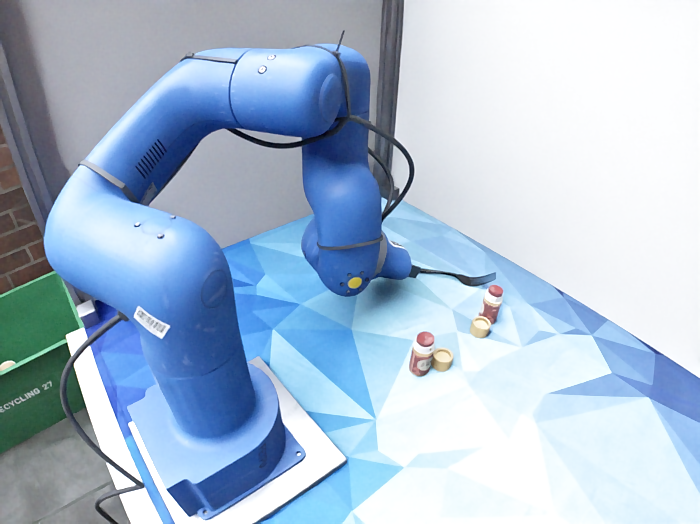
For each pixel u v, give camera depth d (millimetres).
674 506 355
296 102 326
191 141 379
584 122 527
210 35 531
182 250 242
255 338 563
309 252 534
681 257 478
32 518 915
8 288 1262
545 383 508
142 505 365
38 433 1139
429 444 440
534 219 657
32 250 1277
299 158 749
